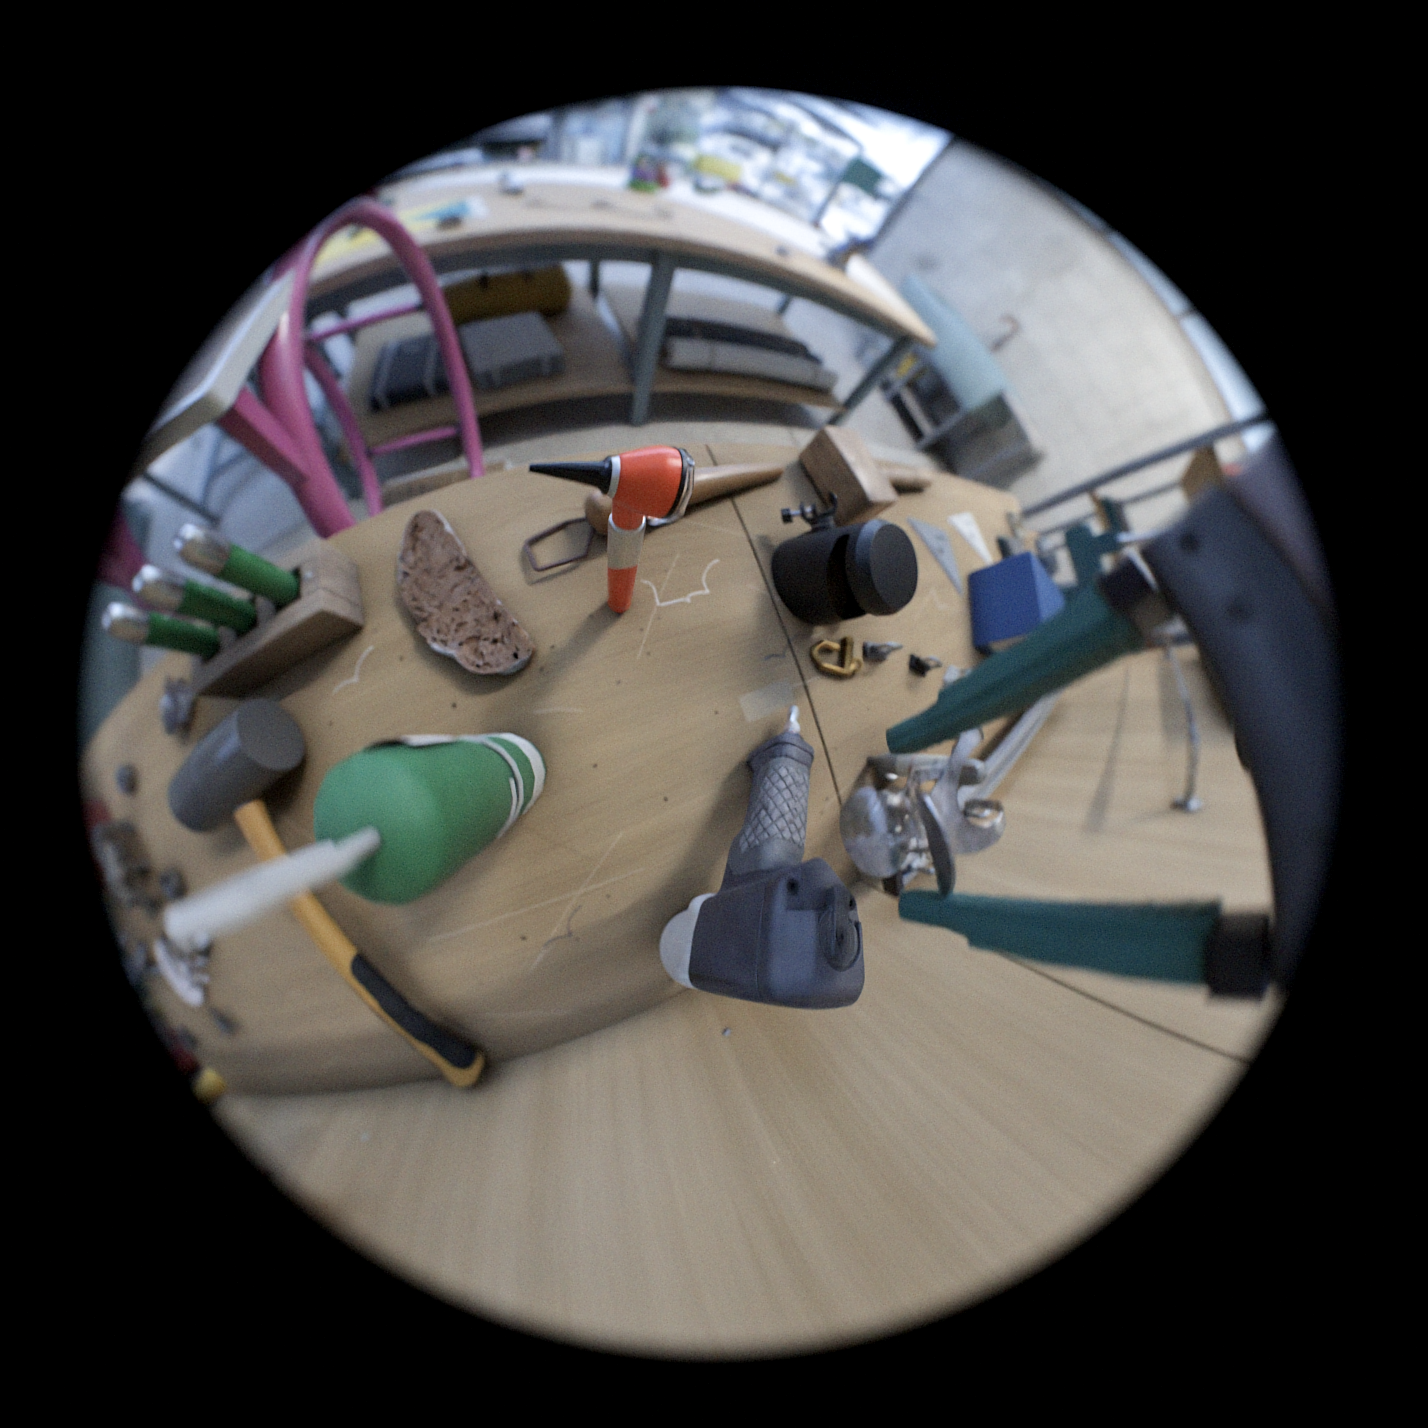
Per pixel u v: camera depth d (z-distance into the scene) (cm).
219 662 8.7
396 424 56.9
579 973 22.8
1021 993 12.7
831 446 26.6
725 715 27.7
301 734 14.6
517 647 20.6
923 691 37.4
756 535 29.1
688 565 26.7
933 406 174.7
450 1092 14.9
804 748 23.5
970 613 43.3
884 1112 10.3
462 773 9.4
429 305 21.5
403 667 18.7
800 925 12.0
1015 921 5.4
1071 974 11.4
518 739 18.4
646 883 25.1
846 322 170.2
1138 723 27.3
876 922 26.0
